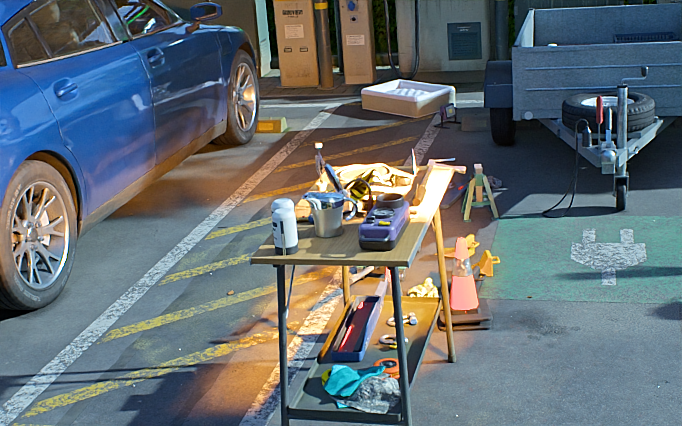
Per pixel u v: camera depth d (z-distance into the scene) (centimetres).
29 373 400.3
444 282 367.8
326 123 767.4
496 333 401.3
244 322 430.6
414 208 317.8
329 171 293.6
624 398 345.6
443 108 721.3
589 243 486.0
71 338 429.0
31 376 397.6
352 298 382.6
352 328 355.1
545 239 496.0
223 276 483.3
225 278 480.6
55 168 483.5
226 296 459.4
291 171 648.4
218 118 673.8
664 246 474.9
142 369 395.5
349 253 284.5
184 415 358.4
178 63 604.6
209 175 654.7
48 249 478.4
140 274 494.5
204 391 374.3
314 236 300.3
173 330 428.5
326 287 459.9
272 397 365.7
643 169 592.8
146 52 570.9
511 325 407.1
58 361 408.3
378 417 297.7
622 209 523.3
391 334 349.4
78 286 485.8
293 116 799.1
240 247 520.0
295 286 464.2
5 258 429.3
